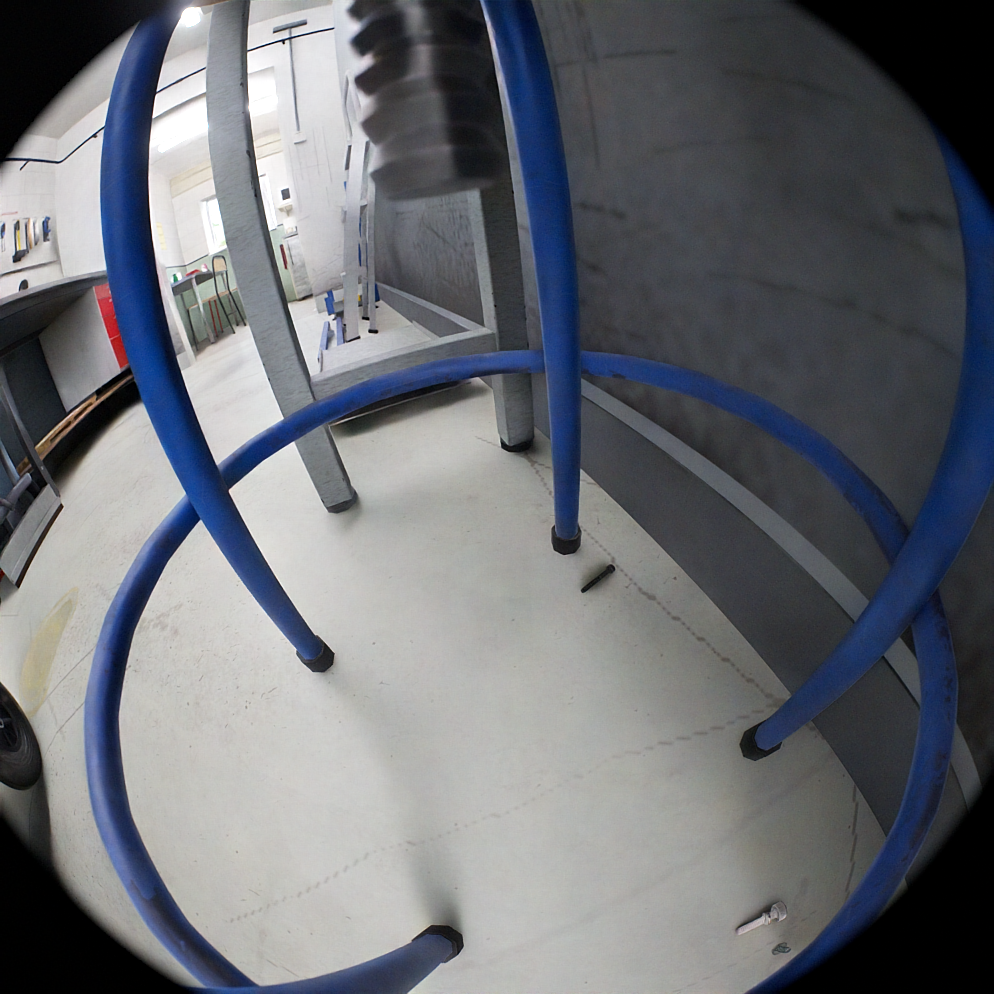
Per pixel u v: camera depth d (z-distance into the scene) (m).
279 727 0.232
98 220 0.888
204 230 2.957
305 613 0.327
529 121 0.097
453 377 0.222
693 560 0.296
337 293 2.080
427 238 0.720
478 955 0.086
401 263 1.090
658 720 0.213
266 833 0.154
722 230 0.154
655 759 0.190
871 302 0.087
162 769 0.175
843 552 0.146
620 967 0.060
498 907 0.120
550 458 0.479
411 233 0.837
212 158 0.164
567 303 0.168
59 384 1.036
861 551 0.132
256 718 0.237
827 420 0.141
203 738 0.213
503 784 0.196
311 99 1.142
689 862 0.120
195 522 0.142
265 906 0.097
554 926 0.103
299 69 0.926
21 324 0.522
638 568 0.325
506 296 0.368
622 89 0.138
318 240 1.816
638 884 0.118
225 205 0.203
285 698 0.254
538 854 0.151
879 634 0.066
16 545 0.382
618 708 0.228
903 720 0.079
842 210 0.074
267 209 3.268
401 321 1.315
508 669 0.268
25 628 0.265
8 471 0.394
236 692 0.255
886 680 0.104
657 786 0.174
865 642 0.074
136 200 0.051
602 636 0.278
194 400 1.077
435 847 0.160
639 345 0.279
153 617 0.323
